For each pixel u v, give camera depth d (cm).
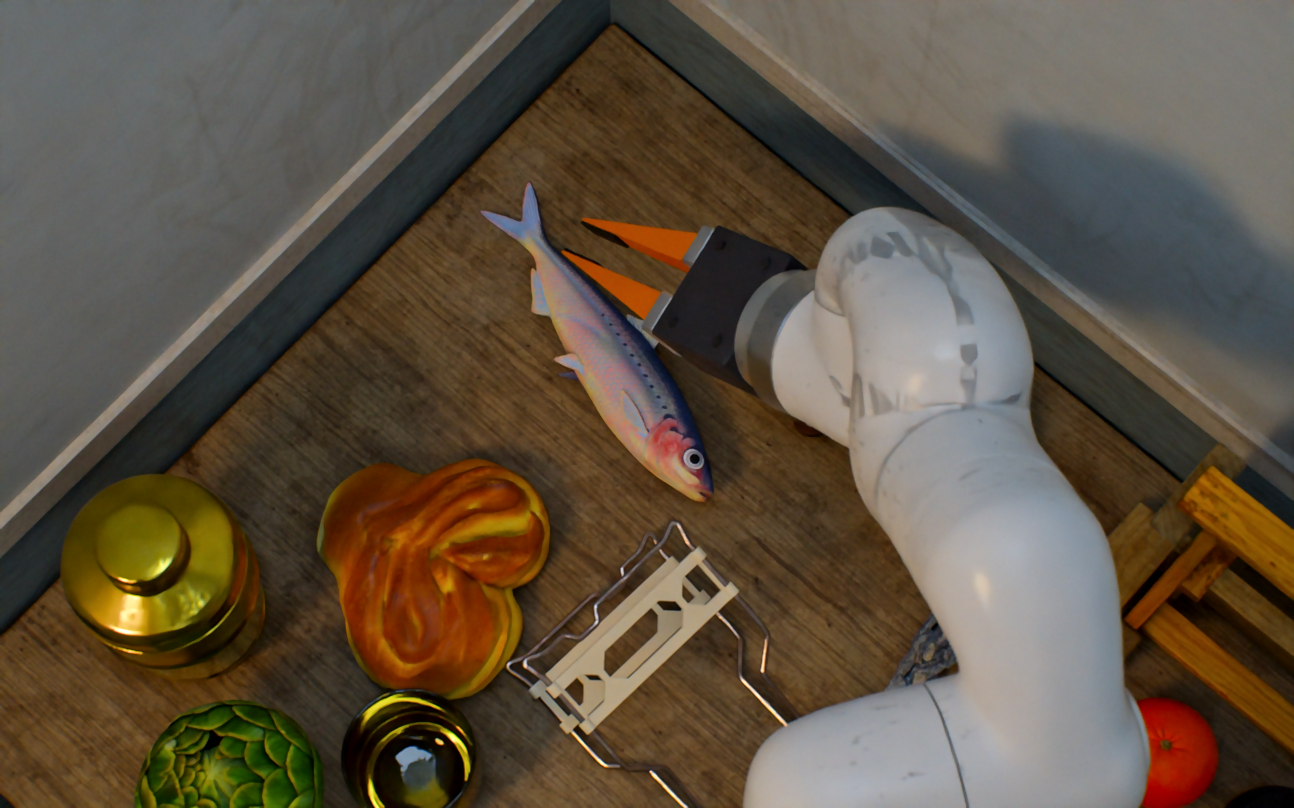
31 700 151.1
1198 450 150.1
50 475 141.0
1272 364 133.6
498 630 148.7
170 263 135.0
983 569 101.7
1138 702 147.5
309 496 154.9
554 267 158.0
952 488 105.2
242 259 142.8
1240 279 128.5
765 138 161.8
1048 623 101.6
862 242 119.1
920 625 152.4
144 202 127.1
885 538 154.0
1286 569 125.6
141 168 124.2
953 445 108.0
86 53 111.8
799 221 160.3
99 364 136.9
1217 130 118.2
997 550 101.5
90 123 116.6
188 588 133.5
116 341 136.5
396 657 147.7
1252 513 126.5
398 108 146.0
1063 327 150.3
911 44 134.9
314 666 151.7
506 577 149.5
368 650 148.2
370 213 154.3
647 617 152.6
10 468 137.1
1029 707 102.8
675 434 152.2
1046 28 122.5
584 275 159.2
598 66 163.6
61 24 108.3
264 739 137.3
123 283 132.0
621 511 154.6
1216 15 110.4
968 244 119.6
